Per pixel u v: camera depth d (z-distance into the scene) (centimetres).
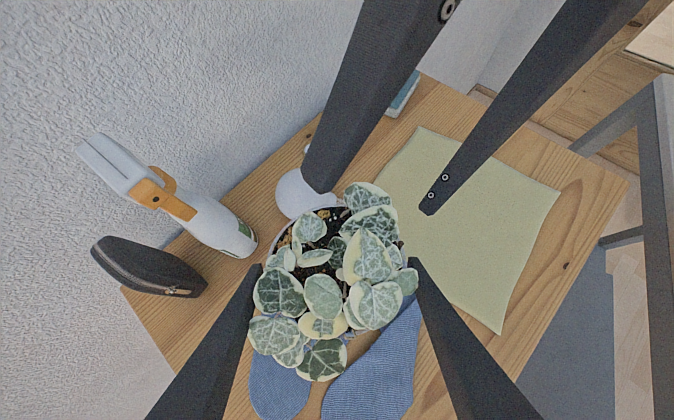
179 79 27.6
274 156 44.1
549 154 40.7
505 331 31.5
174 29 24.6
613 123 50.5
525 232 35.6
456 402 6.5
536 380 68.2
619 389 91.6
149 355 59.7
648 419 87.9
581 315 73.4
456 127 44.0
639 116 45.2
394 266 8.7
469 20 79.4
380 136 44.3
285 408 29.7
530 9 108.0
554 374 68.5
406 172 40.6
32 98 20.4
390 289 7.7
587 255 34.4
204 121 33.0
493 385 6.1
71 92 21.9
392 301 7.7
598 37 9.5
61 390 44.4
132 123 26.9
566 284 33.2
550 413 65.4
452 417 28.6
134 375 60.3
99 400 55.6
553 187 38.5
